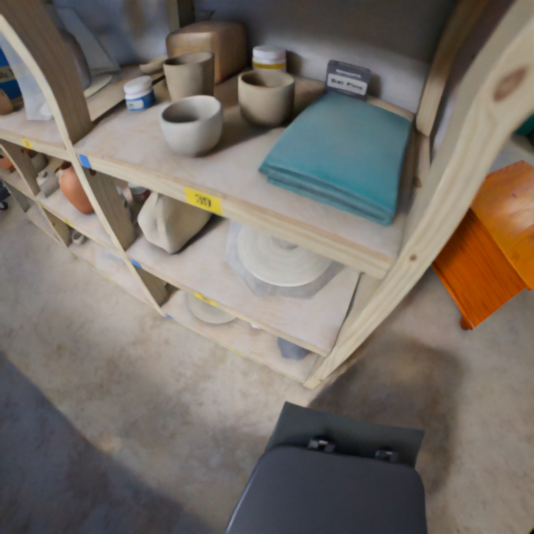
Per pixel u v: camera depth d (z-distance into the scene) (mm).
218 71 526
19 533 655
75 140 454
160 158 408
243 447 854
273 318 652
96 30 667
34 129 536
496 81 127
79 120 438
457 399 890
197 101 392
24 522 666
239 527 366
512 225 824
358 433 514
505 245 764
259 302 674
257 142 426
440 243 261
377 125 406
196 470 790
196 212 720
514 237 788
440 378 959
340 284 700
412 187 402
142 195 834
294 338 634
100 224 807
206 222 789
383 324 1116
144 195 839
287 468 444
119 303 1160
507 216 851
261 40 558
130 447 815
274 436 520
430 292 1193
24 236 1375
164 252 750
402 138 394
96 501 687
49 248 1322
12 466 735
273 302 674
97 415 873
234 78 584
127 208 776
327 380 996
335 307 666
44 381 915
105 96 585
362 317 440
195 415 918
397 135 397
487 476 725
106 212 631
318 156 350
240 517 377
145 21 593
